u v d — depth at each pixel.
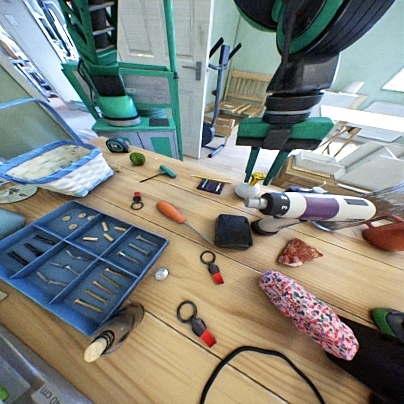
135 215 0.329
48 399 0.138
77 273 0.231
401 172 0.990
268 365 0.181
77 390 0.155
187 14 0.747
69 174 0.279
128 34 0.936
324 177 1.278
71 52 3.188
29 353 0.168
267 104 0.174
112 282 0.225
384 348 0.152
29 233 0.270
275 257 0.282
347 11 0.097
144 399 0.156
